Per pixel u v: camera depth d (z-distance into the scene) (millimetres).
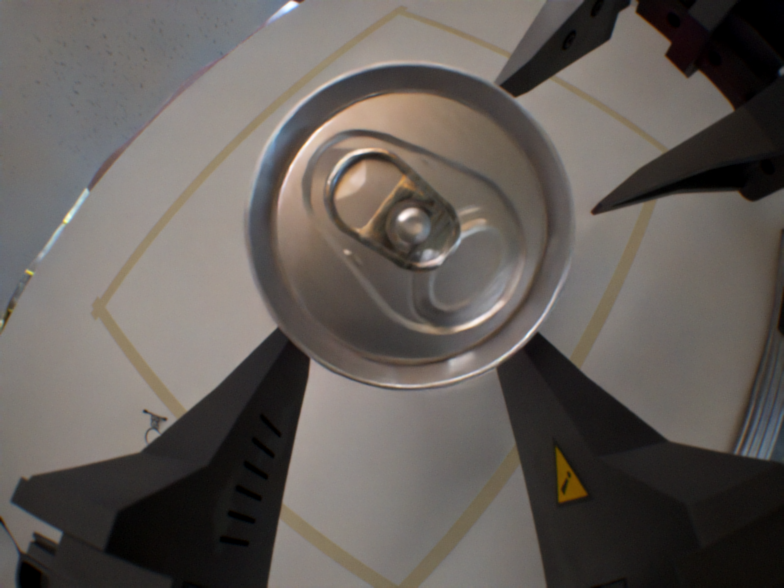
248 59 433
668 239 332
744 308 304
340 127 54
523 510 264
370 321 59
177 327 322
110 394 302
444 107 54
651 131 378
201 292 331
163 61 375
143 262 344
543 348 77
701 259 324
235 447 61
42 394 301
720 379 284
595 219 341
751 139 60
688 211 342
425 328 60
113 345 318
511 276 59
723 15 57
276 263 60
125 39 301
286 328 55
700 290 314
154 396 302
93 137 355
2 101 209
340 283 58
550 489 66
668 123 383
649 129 379
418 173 56
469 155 55
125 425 293
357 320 59
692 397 281
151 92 386
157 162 385
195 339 318
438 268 58
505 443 283
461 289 59
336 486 277
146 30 321
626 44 436
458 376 57
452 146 55
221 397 67
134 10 286
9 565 202
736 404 273
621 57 424
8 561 205
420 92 54
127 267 343
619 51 428
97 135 358
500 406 293
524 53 87
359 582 249
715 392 280
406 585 247
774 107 52
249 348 314
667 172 73
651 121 383
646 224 338
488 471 277
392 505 271
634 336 304
